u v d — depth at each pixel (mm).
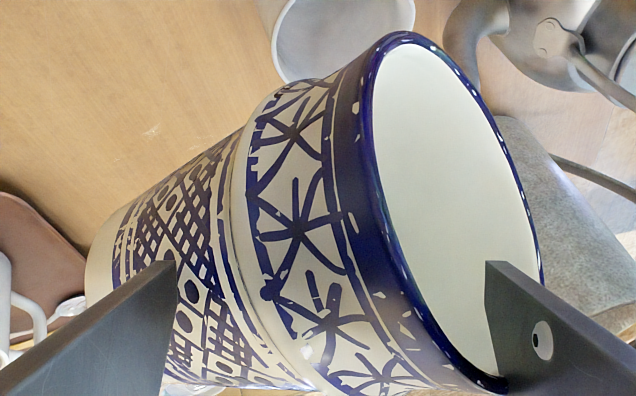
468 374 93
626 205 2336
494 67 446
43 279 474
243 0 338
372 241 87
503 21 324
